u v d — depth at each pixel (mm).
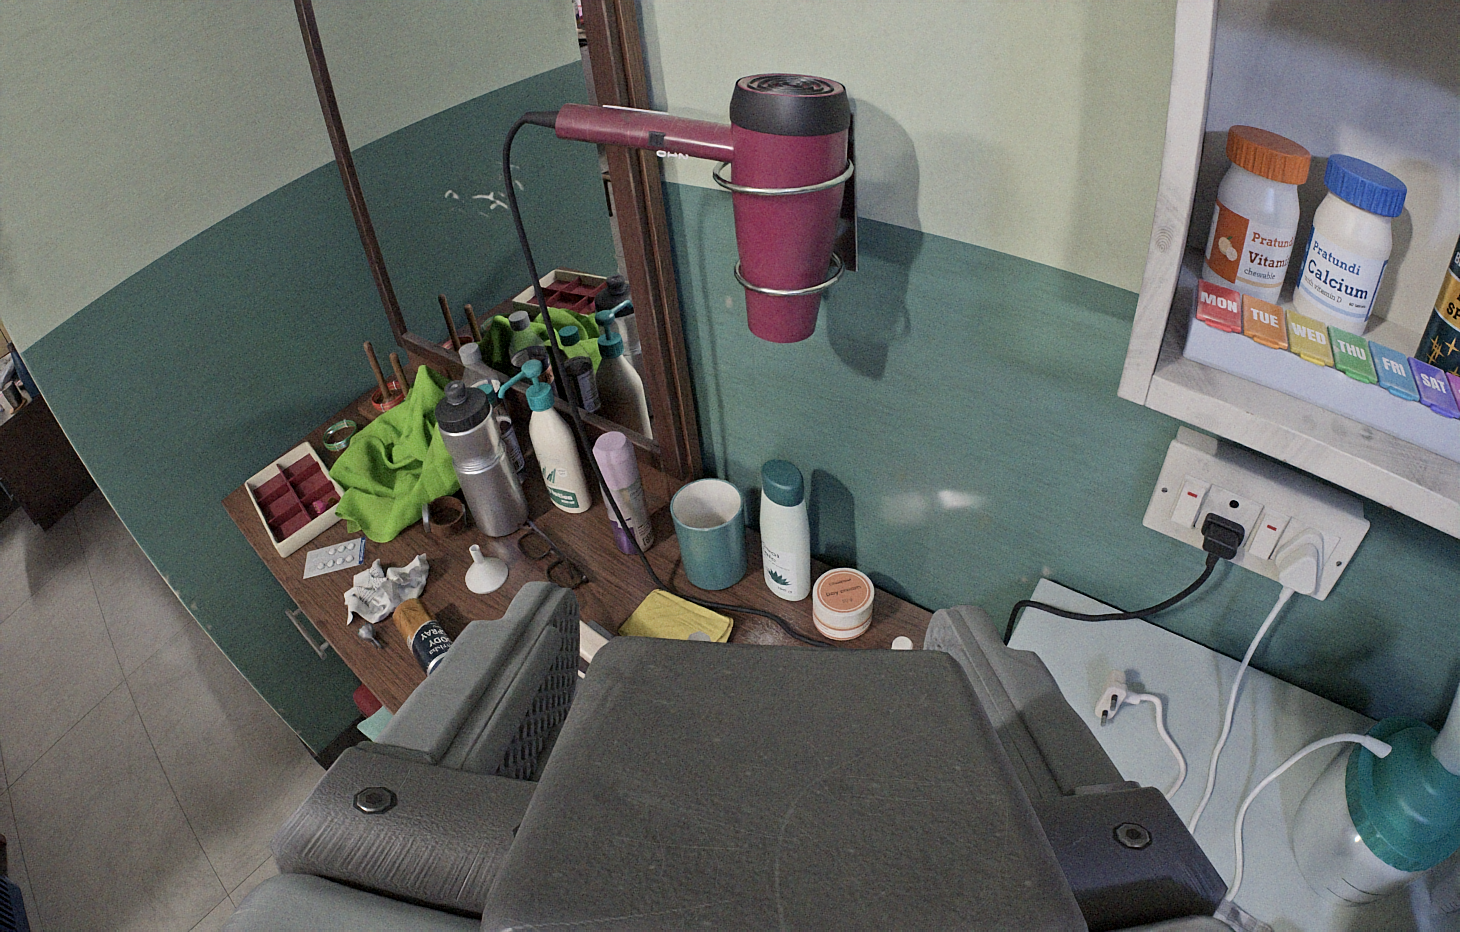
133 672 1673
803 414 739
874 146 516
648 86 614
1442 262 264
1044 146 429
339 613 844
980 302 536
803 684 53
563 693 145
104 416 841
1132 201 408
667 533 897
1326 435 246
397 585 845
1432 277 273
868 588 742
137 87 717
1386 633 402
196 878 1198
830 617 728
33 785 1339
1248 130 293
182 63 757
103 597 1926
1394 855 270
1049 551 625
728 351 757
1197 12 191
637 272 702
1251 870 373
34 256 677
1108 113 384
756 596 808
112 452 867
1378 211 247
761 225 492
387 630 818
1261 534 423
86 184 709
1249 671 501
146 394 894
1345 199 260
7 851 1163
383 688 753
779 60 519
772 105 432
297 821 58
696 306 748
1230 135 292
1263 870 369
